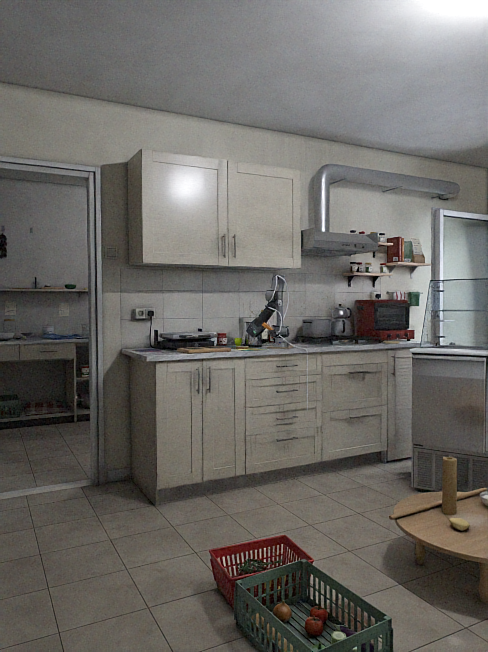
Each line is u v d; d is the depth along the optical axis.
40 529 2.729
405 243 4.519
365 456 3.817
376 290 4.494
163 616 1.956
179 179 3.297
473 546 2.023
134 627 1.890
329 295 4.264
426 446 3.208
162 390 3.018
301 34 2.572
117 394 3.475
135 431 3.414
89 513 2.938
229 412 3.232
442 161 4.822
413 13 2.392
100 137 3.379
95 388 3.389
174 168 3.280
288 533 2.666
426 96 3.341
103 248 3.407
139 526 2.760
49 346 5.085
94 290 3.369
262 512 2.940
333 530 2.699
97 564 2.355
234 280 3.857
